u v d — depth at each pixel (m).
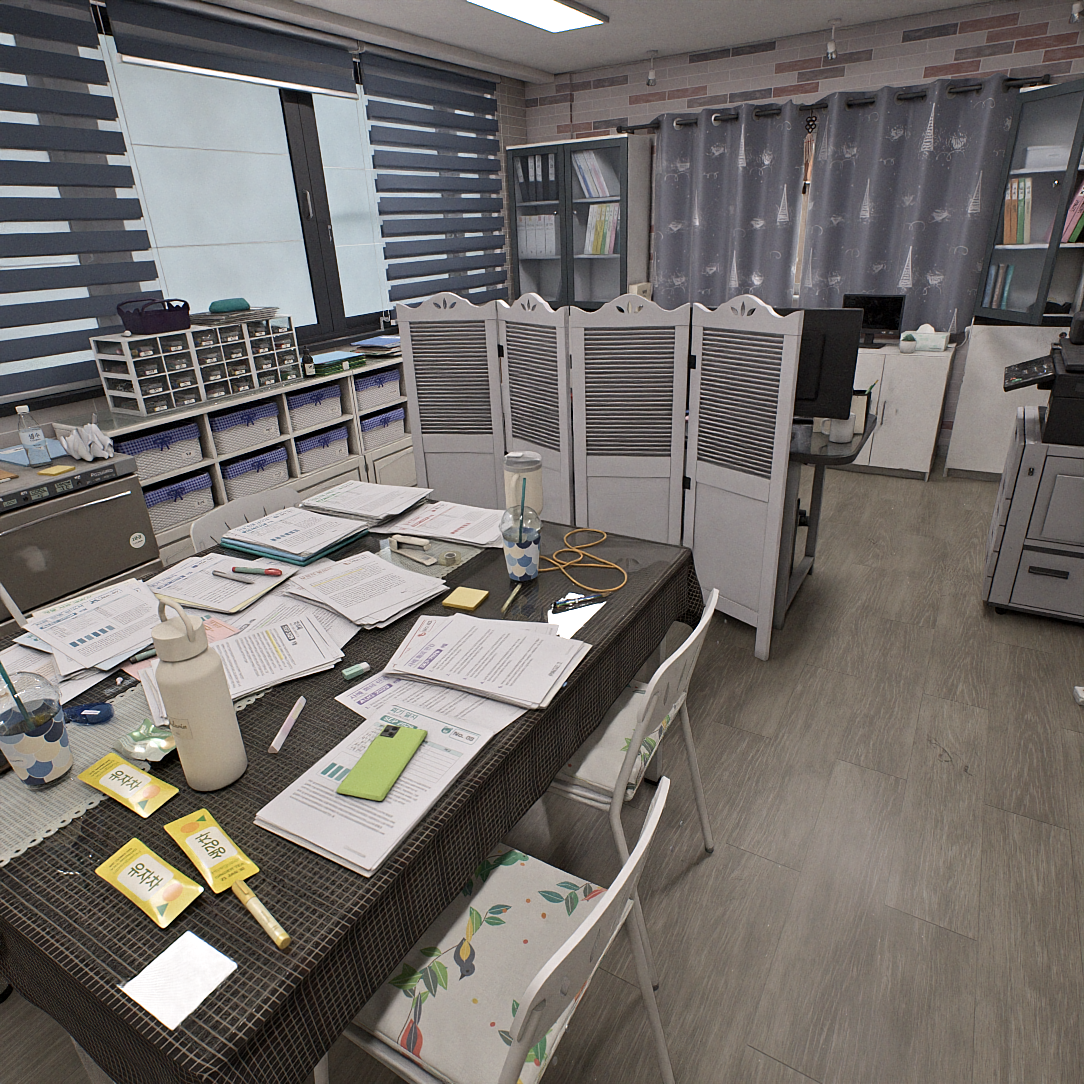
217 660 1.038
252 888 0.921
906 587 3.057
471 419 3.003
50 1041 1.475
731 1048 1.403
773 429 2.312
